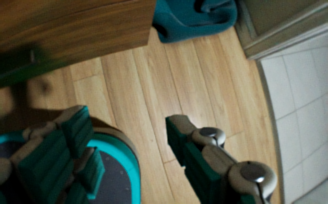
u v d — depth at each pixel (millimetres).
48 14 218
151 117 640
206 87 688
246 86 723
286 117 759
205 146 64
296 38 455
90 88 606
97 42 387
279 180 727
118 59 633
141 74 645
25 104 552
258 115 726
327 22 324
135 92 636
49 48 324
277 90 758
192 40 694
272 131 733
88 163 78
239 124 704
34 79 566
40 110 564
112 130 543
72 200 54
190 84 676
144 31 408
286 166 744
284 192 730
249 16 632
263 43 601
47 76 577
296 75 793
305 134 783
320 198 661
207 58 698
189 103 670
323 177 808
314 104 812
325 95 842
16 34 226
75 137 67
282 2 458
